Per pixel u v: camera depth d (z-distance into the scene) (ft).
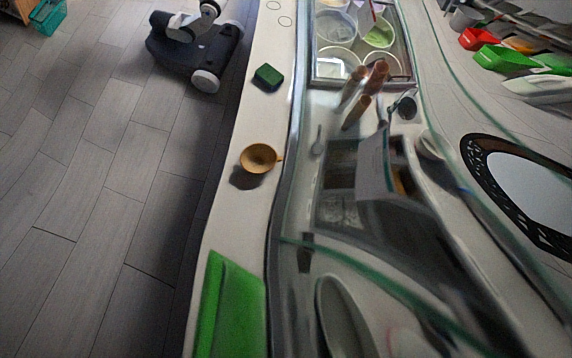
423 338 1.448
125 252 3.233
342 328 1.409
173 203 4.007
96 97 6.009
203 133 5.447
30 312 3.022
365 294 1.494
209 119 5.726
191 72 6.354
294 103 2.866
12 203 3.731
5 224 3.564
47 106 5.509
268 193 2.085
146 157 4.891
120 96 6.104
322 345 1.384
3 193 3.843
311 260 1.564
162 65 6.904
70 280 3.108
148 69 6.790
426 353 1.232
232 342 1.293
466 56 6.352
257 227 1.756
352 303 1.391
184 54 6.483
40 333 2.929
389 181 1.096
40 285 3.126
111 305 2.950
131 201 3.911
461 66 6.052
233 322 1.326
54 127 5.053
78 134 5.072
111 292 3.006
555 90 5.051
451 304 0.865
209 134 5.429
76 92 6.045
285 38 3.768
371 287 1.513
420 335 1.451
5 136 4.602
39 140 4.642
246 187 2.167
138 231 3.441
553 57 5.743
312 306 1.446
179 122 5.650
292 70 3.339
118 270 3.115
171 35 6.498
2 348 2.932
